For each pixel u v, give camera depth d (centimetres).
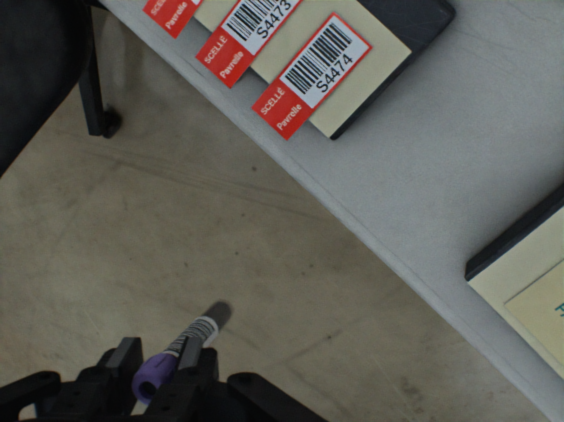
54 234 154.7
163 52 38.1
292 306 138.3
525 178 33.7
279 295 138.1
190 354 22.8
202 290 145.2
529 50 30.5
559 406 39.5
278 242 132.0
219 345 151.4
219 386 20.8
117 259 150.4
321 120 34.0
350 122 33.6
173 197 136.1
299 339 141.9
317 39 32.0
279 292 137.8
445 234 37.0
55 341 175.1
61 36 70.1
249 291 140.5
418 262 38.4
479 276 34.9
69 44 70.8
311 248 129.9
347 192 38.0
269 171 125.2
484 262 34.5
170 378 22.8
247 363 151.0
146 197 138.7
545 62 30.5
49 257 159.4
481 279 34.9
